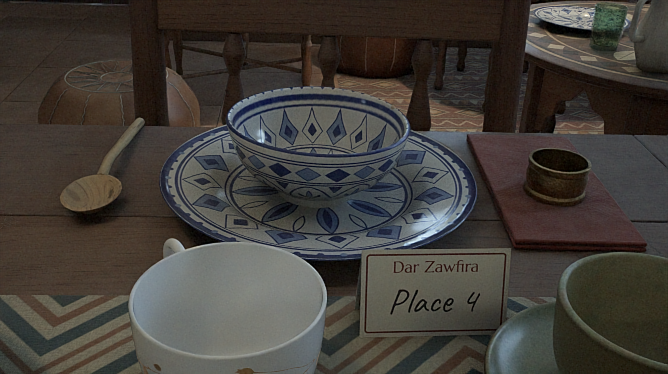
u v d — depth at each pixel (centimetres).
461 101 288.6
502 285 41.4
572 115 279.7
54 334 40.4
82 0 403.3
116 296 43.8
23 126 66.4
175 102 204.5
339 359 39.6
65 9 393.7
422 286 41.0
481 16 74.6
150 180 57.9
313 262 48.4
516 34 74.6
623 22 162.8
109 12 391.6
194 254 36.7
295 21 74.4
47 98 202.8
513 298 45.3
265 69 316.3
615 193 59.2
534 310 41.5
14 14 380.3
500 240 51.9
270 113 58.0
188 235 50.8
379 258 40.4
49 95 202.5
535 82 178.1
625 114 160.1
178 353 29.6
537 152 57.4
